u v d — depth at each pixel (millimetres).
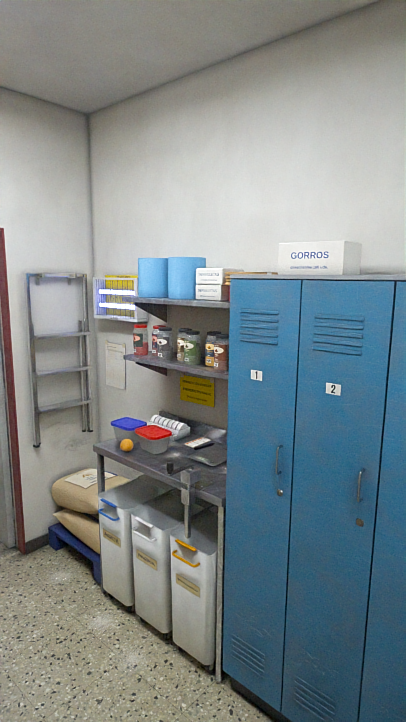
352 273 1694
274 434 1637
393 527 1386
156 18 1812
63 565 2856
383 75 1706
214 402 2494
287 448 1607
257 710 1912
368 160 1782
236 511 1809
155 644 2250
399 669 1434
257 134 2097
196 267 2225
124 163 2728
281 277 1533
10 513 2991
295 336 1527
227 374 2043
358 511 1457
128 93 2558
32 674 2074
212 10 1754
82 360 3078
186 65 2212
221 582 1947
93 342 3150
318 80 1874
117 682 2037
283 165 2030
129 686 2018
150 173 2593
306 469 1566
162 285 2392
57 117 2748
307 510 1585
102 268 3006
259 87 2059
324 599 1586
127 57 2137
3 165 2550
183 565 2041
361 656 1518
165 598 2187
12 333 2713
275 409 1620
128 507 2628
